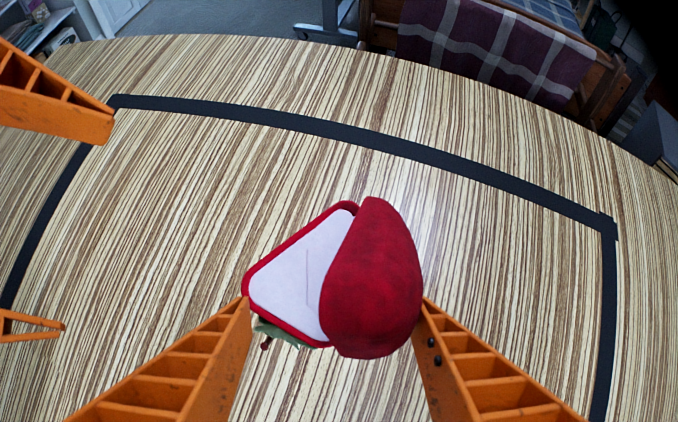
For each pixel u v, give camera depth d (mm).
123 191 554
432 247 487
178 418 75
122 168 571
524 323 442
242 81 618
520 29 613
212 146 568
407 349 445
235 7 2017
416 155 538
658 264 447
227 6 2032
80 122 94
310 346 151
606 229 477
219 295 485
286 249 154
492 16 619
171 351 103
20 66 79
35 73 79
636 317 423
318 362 448
